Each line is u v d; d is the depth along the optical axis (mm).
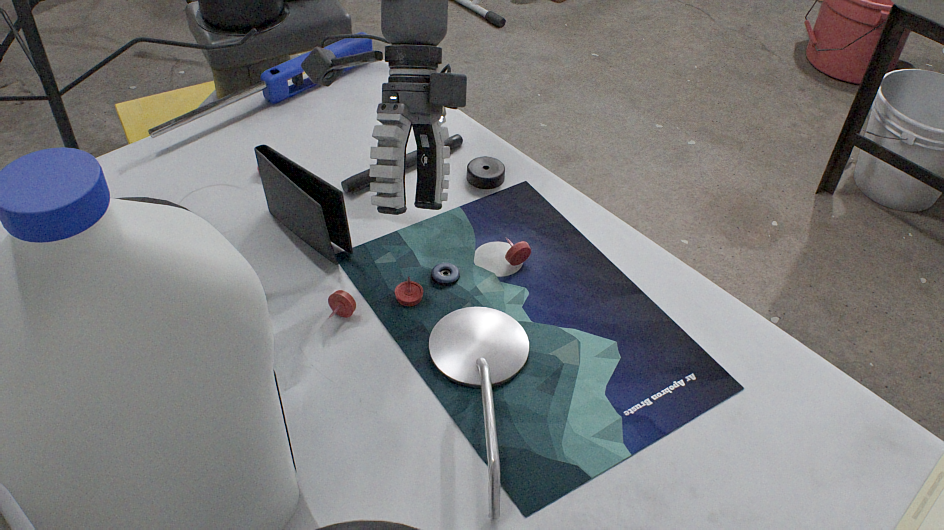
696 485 582
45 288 342
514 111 2210
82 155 350
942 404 1560
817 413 629
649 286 721
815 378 654
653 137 2148
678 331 683
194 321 382
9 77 2257
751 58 2456
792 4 2719
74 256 344
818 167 2082
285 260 729
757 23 2614
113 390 367
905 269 1825
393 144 645
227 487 467
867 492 581
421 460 589
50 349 345
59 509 394
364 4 2610
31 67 2296
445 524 555
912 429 621
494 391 634
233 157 831
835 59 2349
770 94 2317
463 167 831
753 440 610
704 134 2166
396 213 654
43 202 328
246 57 975
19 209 324
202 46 595
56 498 386
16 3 542
